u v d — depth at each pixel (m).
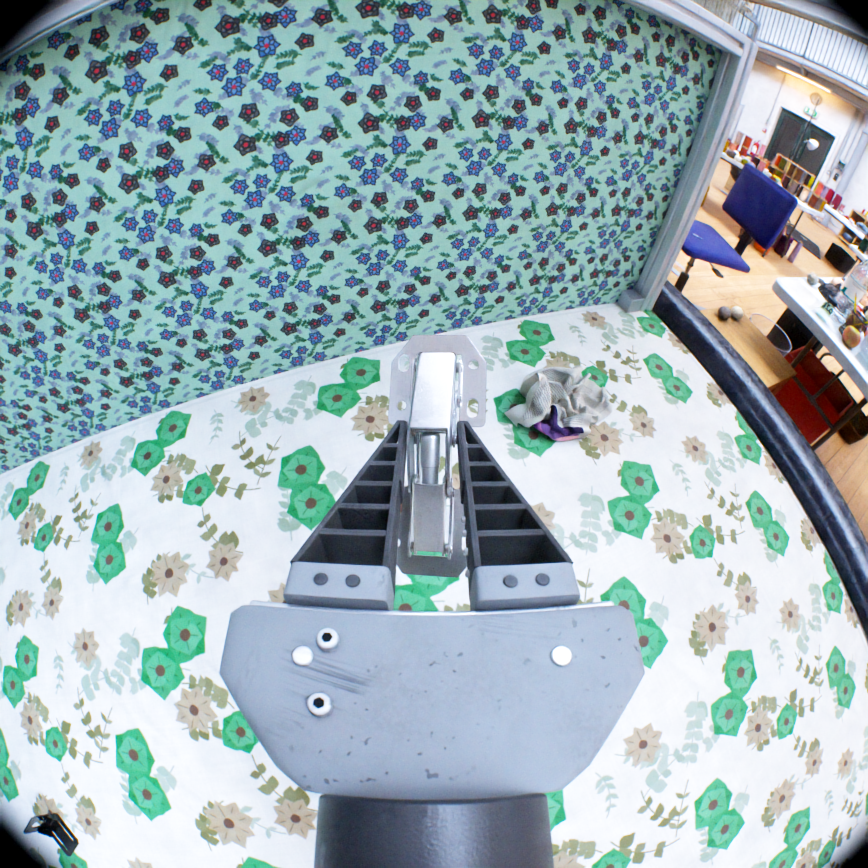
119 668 0.328
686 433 0.579
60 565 0.382
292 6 0.203
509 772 0.066
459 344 0.204
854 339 0.785
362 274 0.513
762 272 2.622
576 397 0.575
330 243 0.455
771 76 4.358
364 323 0.586
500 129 0.393
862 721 0.277
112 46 0.151
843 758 0.251
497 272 0.596
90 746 0.257
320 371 0.604
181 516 0.453
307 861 0.238
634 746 0.326
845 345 0.830
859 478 1.429
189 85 0.228
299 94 0.287
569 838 0.265
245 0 0.179
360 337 0.606
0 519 0.396
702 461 0.550
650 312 0.758
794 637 0.383
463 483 0.155
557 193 0.500
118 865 0.166
